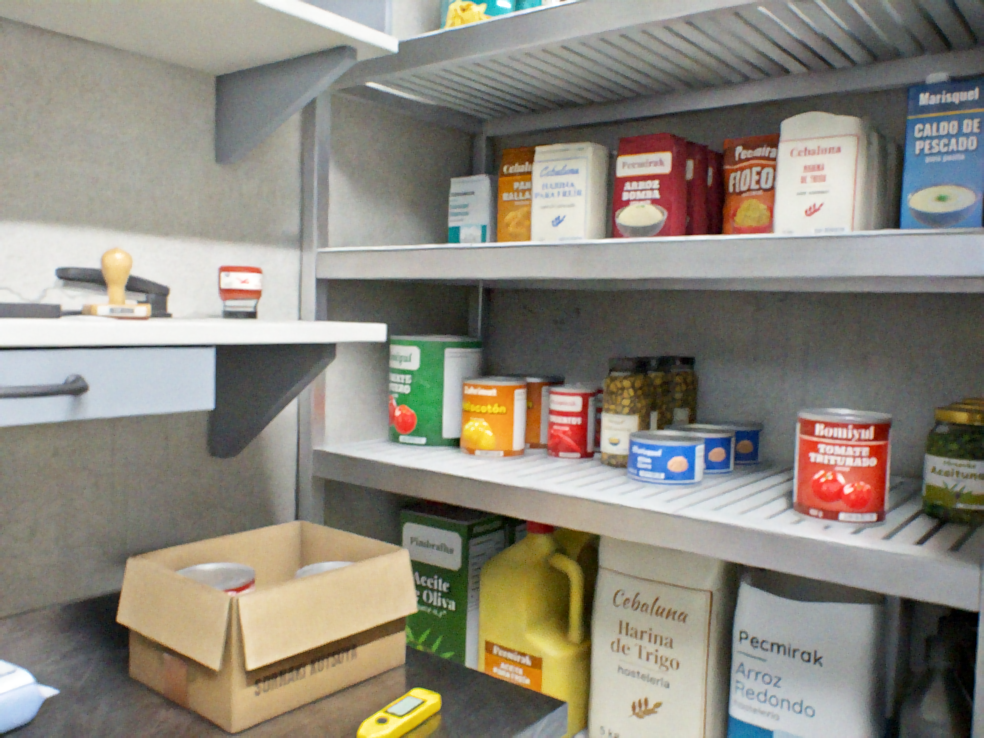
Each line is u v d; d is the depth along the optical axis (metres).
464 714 0.991
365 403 1.505
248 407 1.197
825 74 1.273
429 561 1.451
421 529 1.459
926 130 1.016
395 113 1.521
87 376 0.815
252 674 0.942
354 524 1.501
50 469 1.079
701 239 0.956
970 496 0.954
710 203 1.327
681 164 1.230
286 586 0.966
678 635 1.176
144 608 1.012
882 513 0.942
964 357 1.205
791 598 1.195
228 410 1.225
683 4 0.961
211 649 0.923
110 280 0.910
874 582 0.857
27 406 0.773
